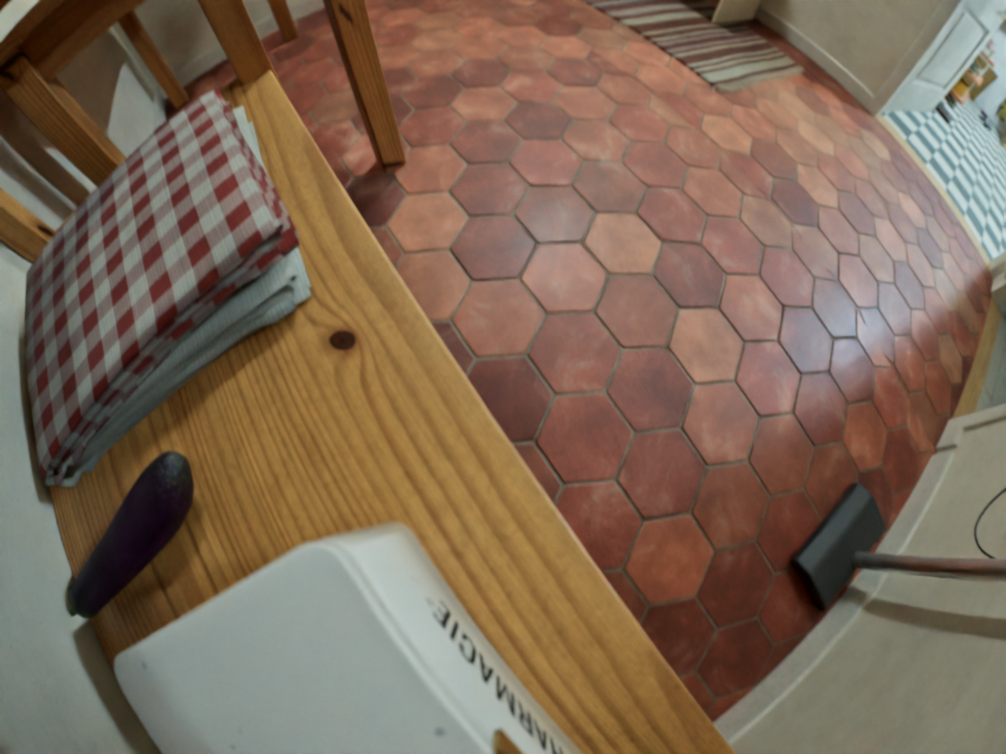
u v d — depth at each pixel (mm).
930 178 1010
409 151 916
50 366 208
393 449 249
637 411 743
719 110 992
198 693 107
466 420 255
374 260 286
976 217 985
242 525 233
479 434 252
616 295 807
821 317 803
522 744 134
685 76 1036
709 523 684
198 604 215
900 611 452
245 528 233
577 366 766
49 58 193
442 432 253
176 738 98
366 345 268
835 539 618
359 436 251
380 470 246
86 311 223
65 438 191
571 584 228
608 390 754
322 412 255
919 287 844
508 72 1011
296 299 274
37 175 315
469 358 769
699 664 610
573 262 827
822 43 1072
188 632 115
